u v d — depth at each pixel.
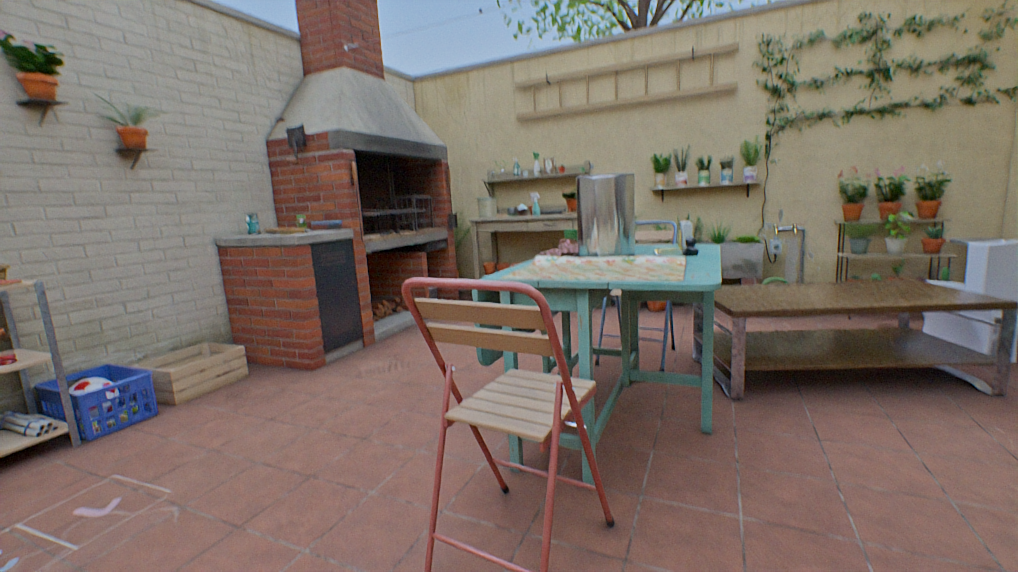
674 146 4.147
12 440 2.015
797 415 2.034
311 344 2.964
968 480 1.533
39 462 2.012
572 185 4.596
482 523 1.464
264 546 1.418
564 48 4.372
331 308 3.118
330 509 1.577
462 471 1.756
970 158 3.348
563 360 1.036
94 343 2.538
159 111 2.650
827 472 1.620
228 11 3.171
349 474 1.781
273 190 3.526
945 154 3.400
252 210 3.385
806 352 2.335
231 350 2.848
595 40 4.245
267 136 3.483
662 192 4.250
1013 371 2.355
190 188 2.984
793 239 3.894
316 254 2.992
